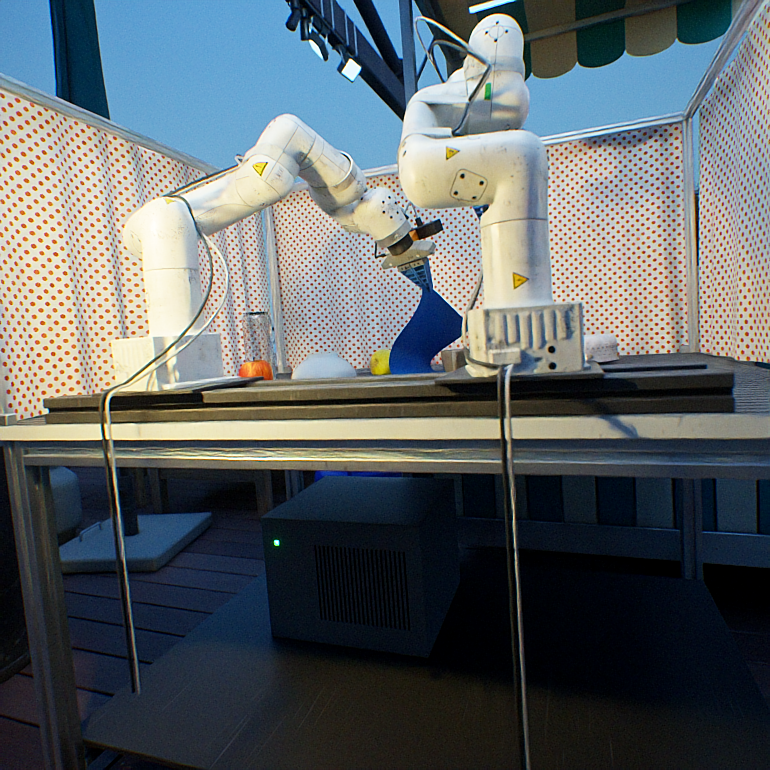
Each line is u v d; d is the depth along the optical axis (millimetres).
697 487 1290
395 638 1094
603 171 1351
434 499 1210
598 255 1379
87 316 1063
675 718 868
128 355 753
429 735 871
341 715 931
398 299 1557
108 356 1100
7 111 924
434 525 1162
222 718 946
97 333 1084
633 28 2292
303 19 2889
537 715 897
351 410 646
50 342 981
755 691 915
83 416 792
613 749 815
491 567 1457
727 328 1118
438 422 599
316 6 2945
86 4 2237
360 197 1041
